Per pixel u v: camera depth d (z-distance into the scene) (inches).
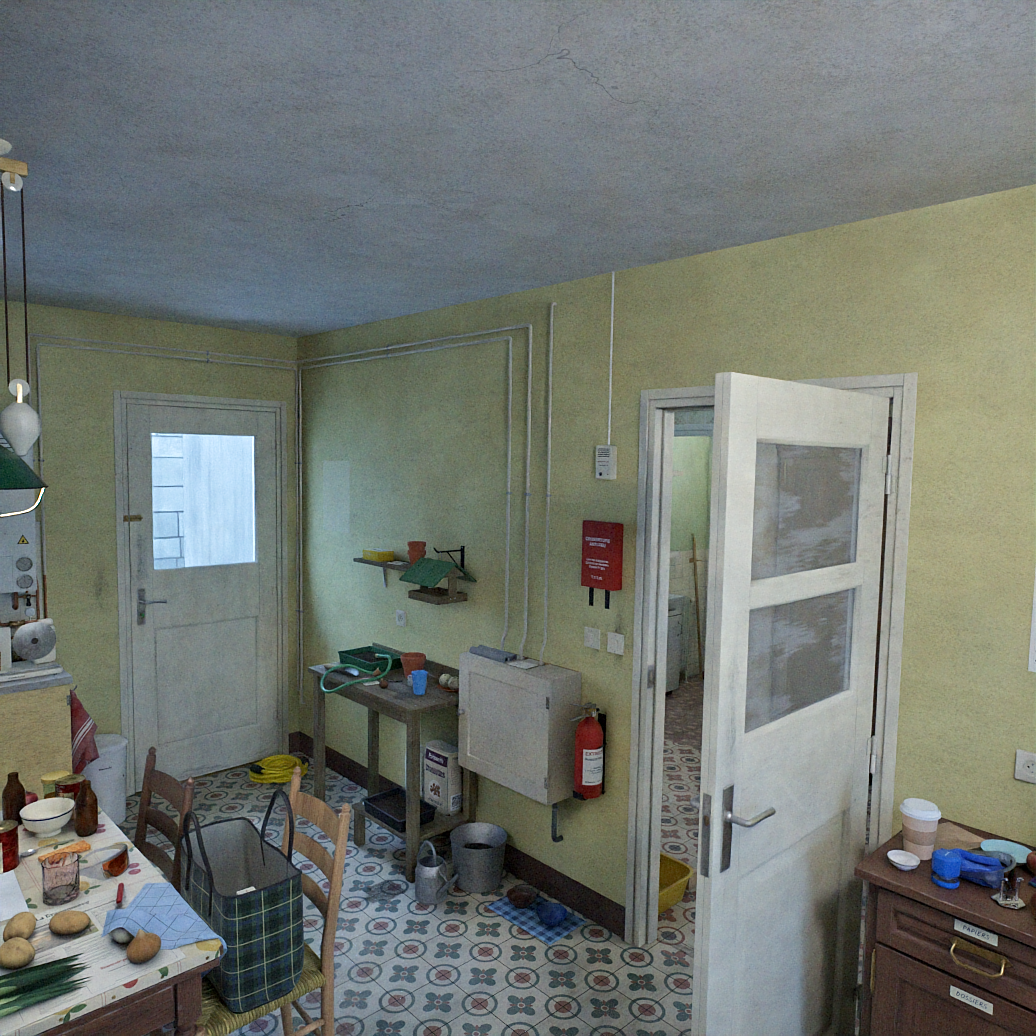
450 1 48.00
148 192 84.14
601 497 119.47
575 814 126.31
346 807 84.10
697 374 106.18
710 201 83.92
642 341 112.62
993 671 81.66
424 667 153.38
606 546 116.33
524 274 118.47
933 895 69.94
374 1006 104.38
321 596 182.87
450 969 112.20
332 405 175.62
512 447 133.39
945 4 47.42
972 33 50.54
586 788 117.92
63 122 66.62
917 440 86.11
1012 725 80.60
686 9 48.42
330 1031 84.45
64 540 155.29
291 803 93.55
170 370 166.79
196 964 67.79
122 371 160.37
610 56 54.20
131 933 68.38
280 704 189.68
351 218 92.09
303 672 190.83
